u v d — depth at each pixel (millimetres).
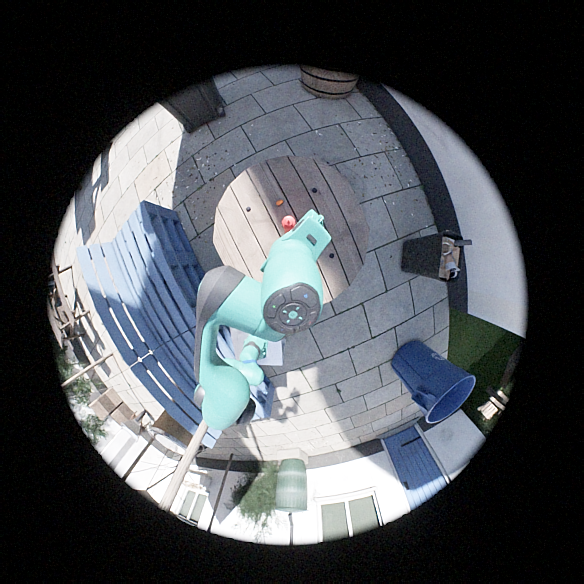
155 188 1093
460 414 1454
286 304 157
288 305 157
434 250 788
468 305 1009
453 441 1179
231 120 876
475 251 752
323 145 956
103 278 782
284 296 152
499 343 1407
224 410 262
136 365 881
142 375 896
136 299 1023
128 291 984
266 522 1153
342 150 958
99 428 1622
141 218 817
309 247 254
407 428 1999
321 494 1528
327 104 781
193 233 1248
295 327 176
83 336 1932
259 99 783
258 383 702
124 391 2276
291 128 910
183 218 1204
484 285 758
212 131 914
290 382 1687
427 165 770
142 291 996
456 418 1455
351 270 754
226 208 689
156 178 1058
